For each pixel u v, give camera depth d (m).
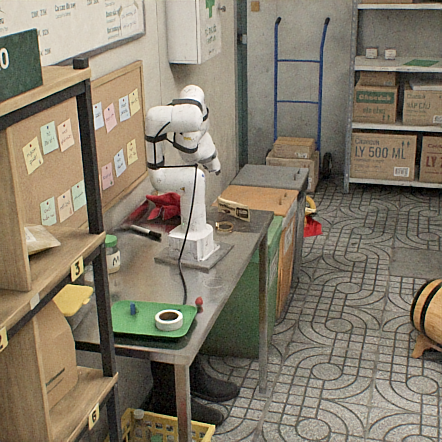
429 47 5.041
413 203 4.939
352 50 5.195
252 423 2.773
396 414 2.805
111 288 2.123
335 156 5.522
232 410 2.851
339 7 5.110
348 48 5.198
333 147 5.500
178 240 2.253
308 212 4.505
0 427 1.465
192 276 2.185
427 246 4.270
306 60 5.123
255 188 3.560
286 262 3.491
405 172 4.998
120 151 2.413
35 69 1.250
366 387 2.974
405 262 4.073
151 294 2.082
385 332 3.374
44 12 1.870
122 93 2.392
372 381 3.012
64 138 2.025
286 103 5.475
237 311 3.099
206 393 2.904
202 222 2.271
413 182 4.984
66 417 1.560
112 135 2.343
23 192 1.842
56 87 1.317
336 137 5.465
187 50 2.785
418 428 2.724
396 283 3.836
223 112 3.660
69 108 2.043
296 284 3.850
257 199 3.414
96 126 2.216
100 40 2.201
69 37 2.011
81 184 2.154
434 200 4.984
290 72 5.379
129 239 2.459
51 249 1.492
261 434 2.711
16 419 1.444
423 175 4.969
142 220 2.617
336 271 3.986
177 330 1.885
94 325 1.924
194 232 2.268
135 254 2.343
